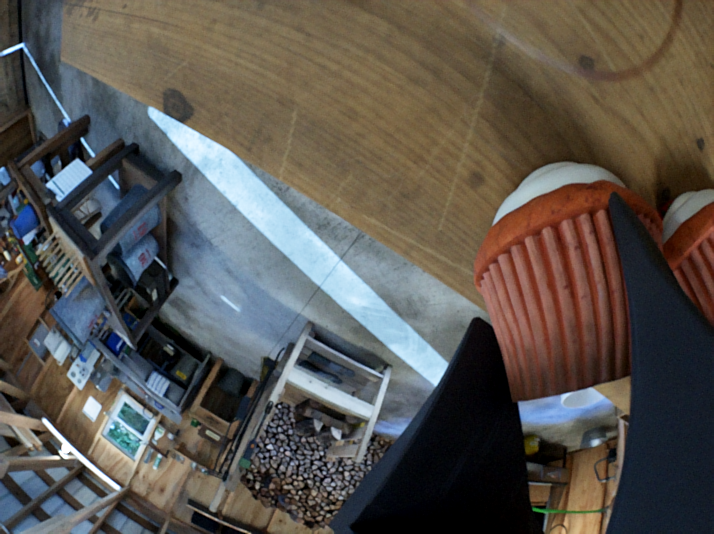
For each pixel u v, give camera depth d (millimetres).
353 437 1723
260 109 117
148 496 2111
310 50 94
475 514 62
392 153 115
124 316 2945
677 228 54
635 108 61
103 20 85
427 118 101
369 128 111
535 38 65
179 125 1212
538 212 63
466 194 117
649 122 61
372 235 146
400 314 1635
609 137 75
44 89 1200
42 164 1112
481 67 81
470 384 84
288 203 1356
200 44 98
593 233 53
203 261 1913
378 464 79
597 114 72
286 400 1950
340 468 2941
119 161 1263
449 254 139
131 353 2647
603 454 2250
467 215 123
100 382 2393
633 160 75
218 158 1291
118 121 1283
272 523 2628
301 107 112
